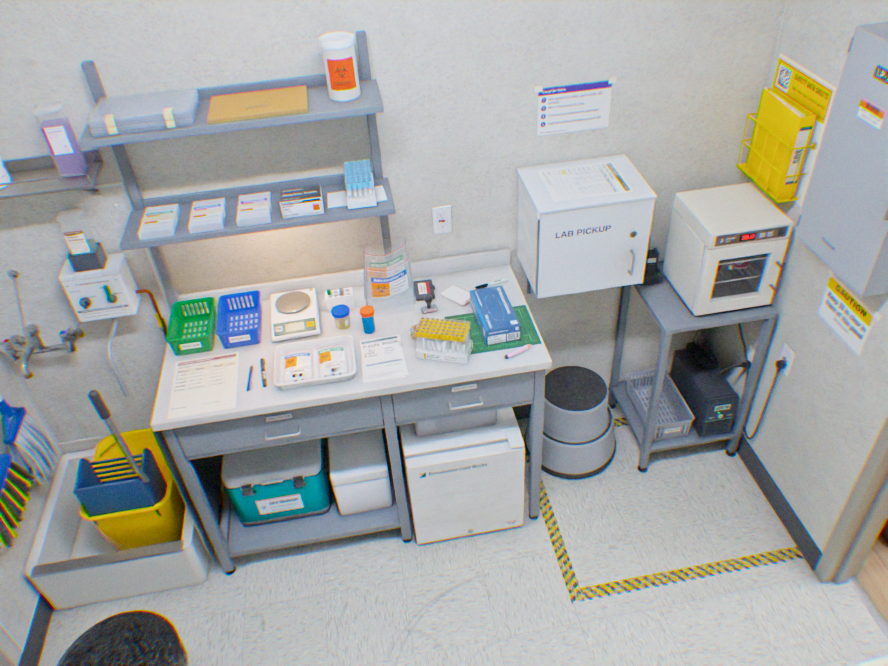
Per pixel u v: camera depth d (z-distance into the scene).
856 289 2.111
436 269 2.782
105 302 2.516
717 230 2.446
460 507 2.786
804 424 2.654
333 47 2.022
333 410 2.392
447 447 2.643
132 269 2.582
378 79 2.313
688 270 2.646
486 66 2.346
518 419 3.409
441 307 2.641
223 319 2.605
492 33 2.284
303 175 2.472
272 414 2.357
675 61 2.447
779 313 2.708
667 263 2.821
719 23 2.391
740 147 2.702
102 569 2.654
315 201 2.270
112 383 2.882
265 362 2.456
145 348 2.804
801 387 2.638
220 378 2.405
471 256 2.772
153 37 2.123
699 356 3.108
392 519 2.854
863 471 2.340
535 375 2.454
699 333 3.277
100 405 2.229
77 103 2.201
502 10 2.245
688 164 2.710
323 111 2.078
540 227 2.409
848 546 2.546
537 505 2.915
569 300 3.023
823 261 2.401
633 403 3.233
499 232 2.753
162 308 2.704
